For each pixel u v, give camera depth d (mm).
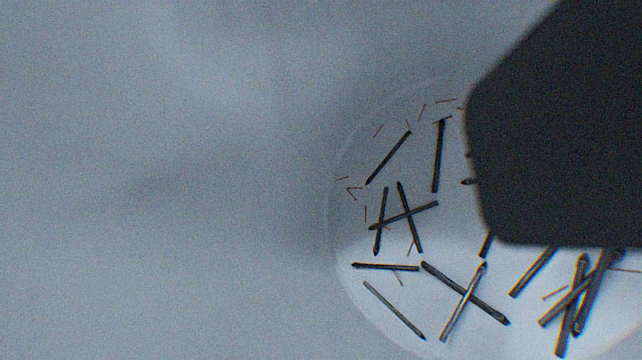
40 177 130
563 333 173
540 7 156
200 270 176
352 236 284
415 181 254
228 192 212
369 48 220
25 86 125
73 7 128
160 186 172
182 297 159
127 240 152
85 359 115
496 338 197
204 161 196
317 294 242
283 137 247
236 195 218
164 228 169
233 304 179
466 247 219
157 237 165
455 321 197
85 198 142
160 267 159
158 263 159
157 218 168
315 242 284
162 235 167
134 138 161
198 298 165
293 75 218
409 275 242
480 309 206
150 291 149
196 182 192
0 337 103
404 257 248
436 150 243
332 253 295
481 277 209
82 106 141
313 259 270
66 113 137
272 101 222
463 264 218
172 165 179
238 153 217
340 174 308
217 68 182
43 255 124
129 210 157
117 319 131
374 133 290
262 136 230
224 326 165
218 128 200
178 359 136
